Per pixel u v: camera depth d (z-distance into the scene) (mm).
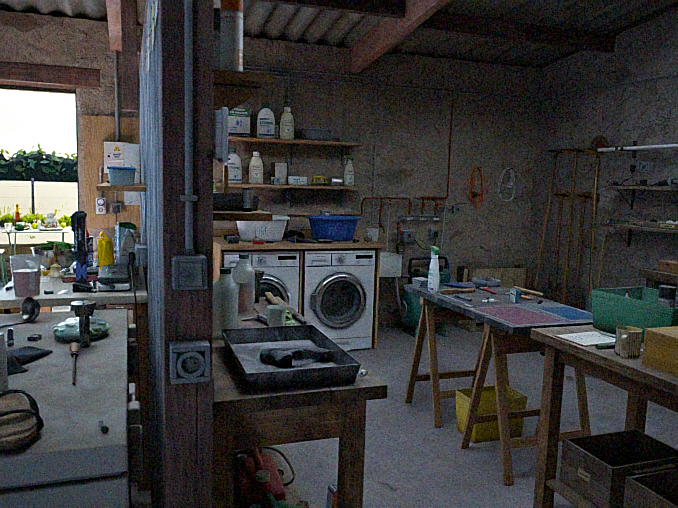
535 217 5971
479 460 2999
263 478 1956
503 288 3602
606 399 3917
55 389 1480
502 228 5938
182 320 1296
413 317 5288
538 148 5918
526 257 6079
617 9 4530
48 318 2202
